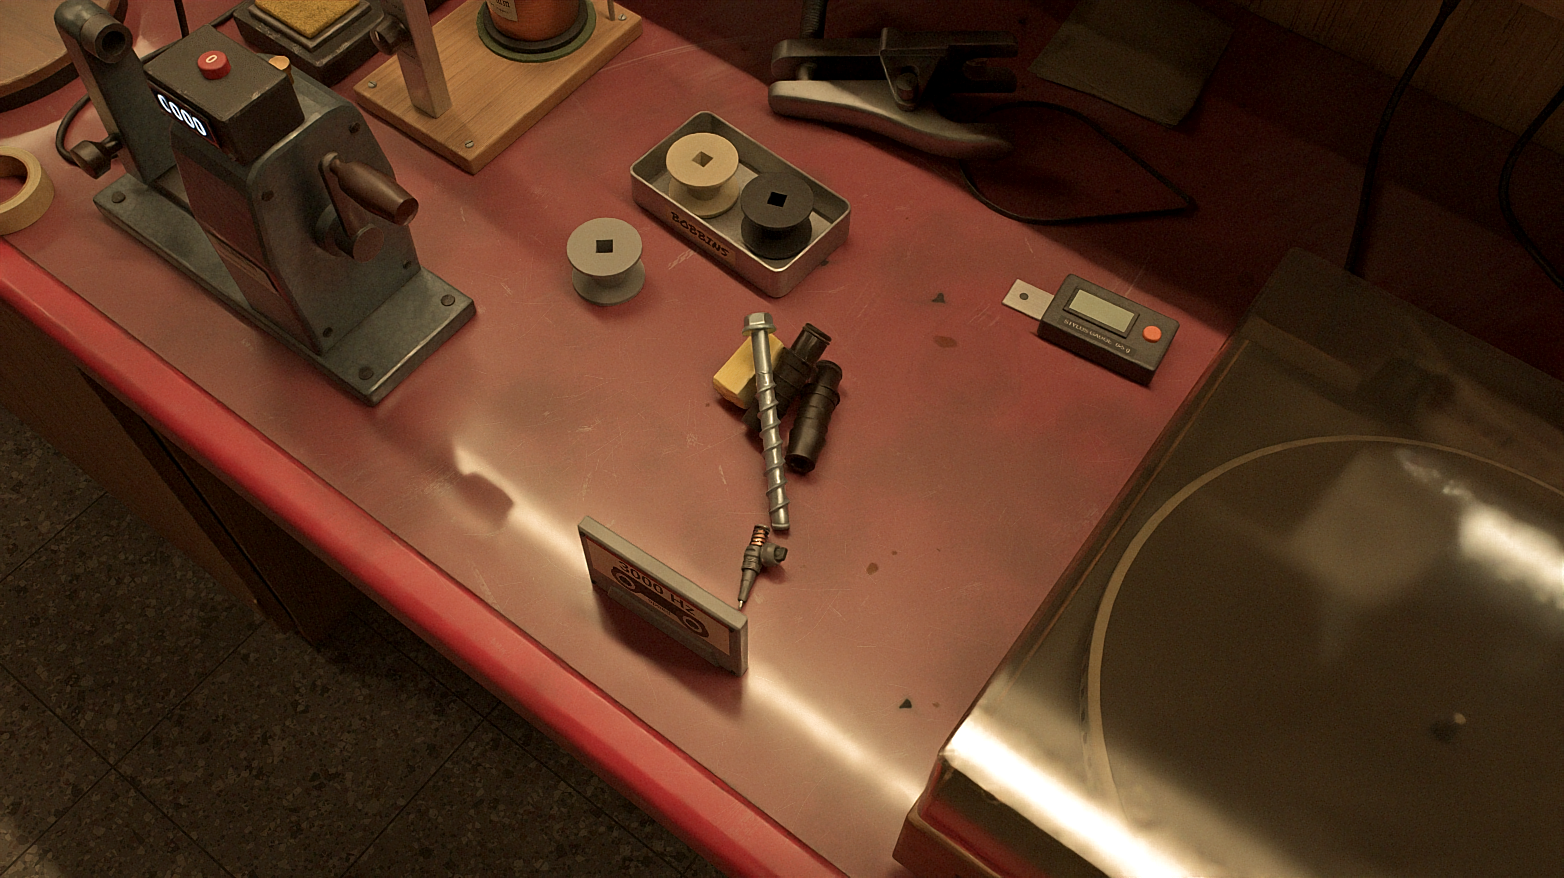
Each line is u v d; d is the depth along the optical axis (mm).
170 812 1469
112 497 1678
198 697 1541
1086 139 889
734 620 629
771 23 943
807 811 645
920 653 690
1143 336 780
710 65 919
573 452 751
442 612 697
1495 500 610
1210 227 850
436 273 817
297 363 779
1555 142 889
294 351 779
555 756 1512
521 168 865
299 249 699
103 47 739
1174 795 534
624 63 919
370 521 725
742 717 670
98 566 1627
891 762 659
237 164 649
